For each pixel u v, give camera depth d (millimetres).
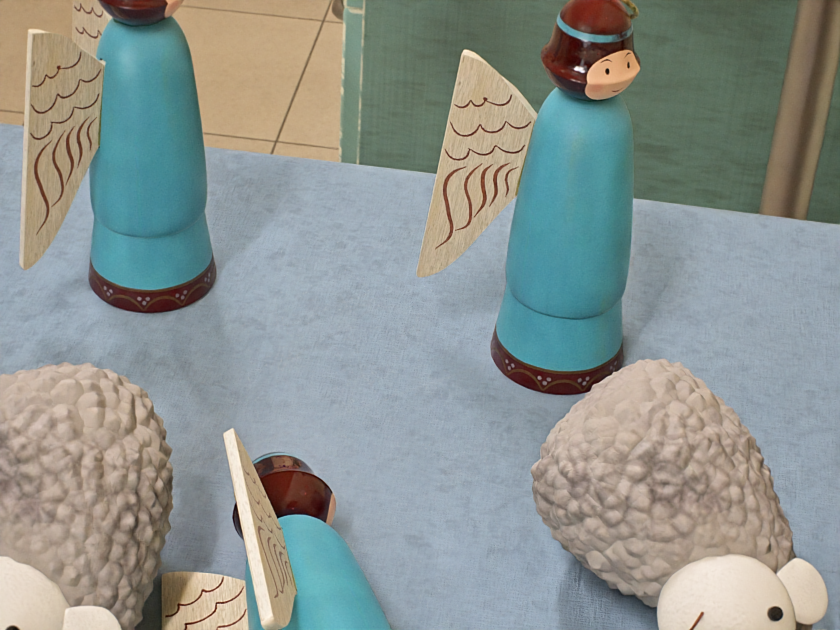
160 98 506
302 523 439
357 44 1200
